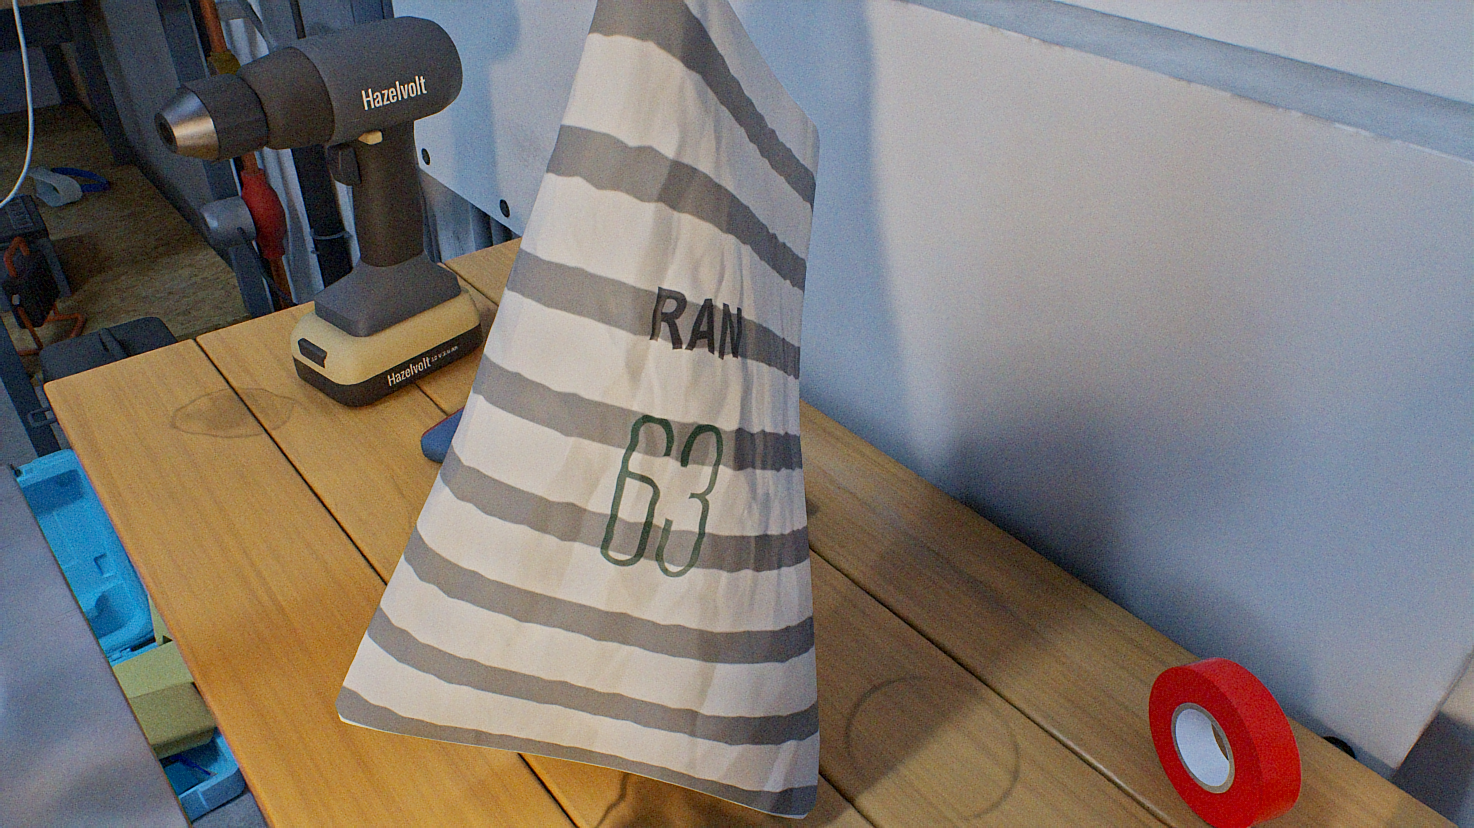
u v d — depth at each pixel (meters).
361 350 0.669
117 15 2.417
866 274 0.639
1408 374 0.416
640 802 0.451
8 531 0.646
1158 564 0.548
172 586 0.550
